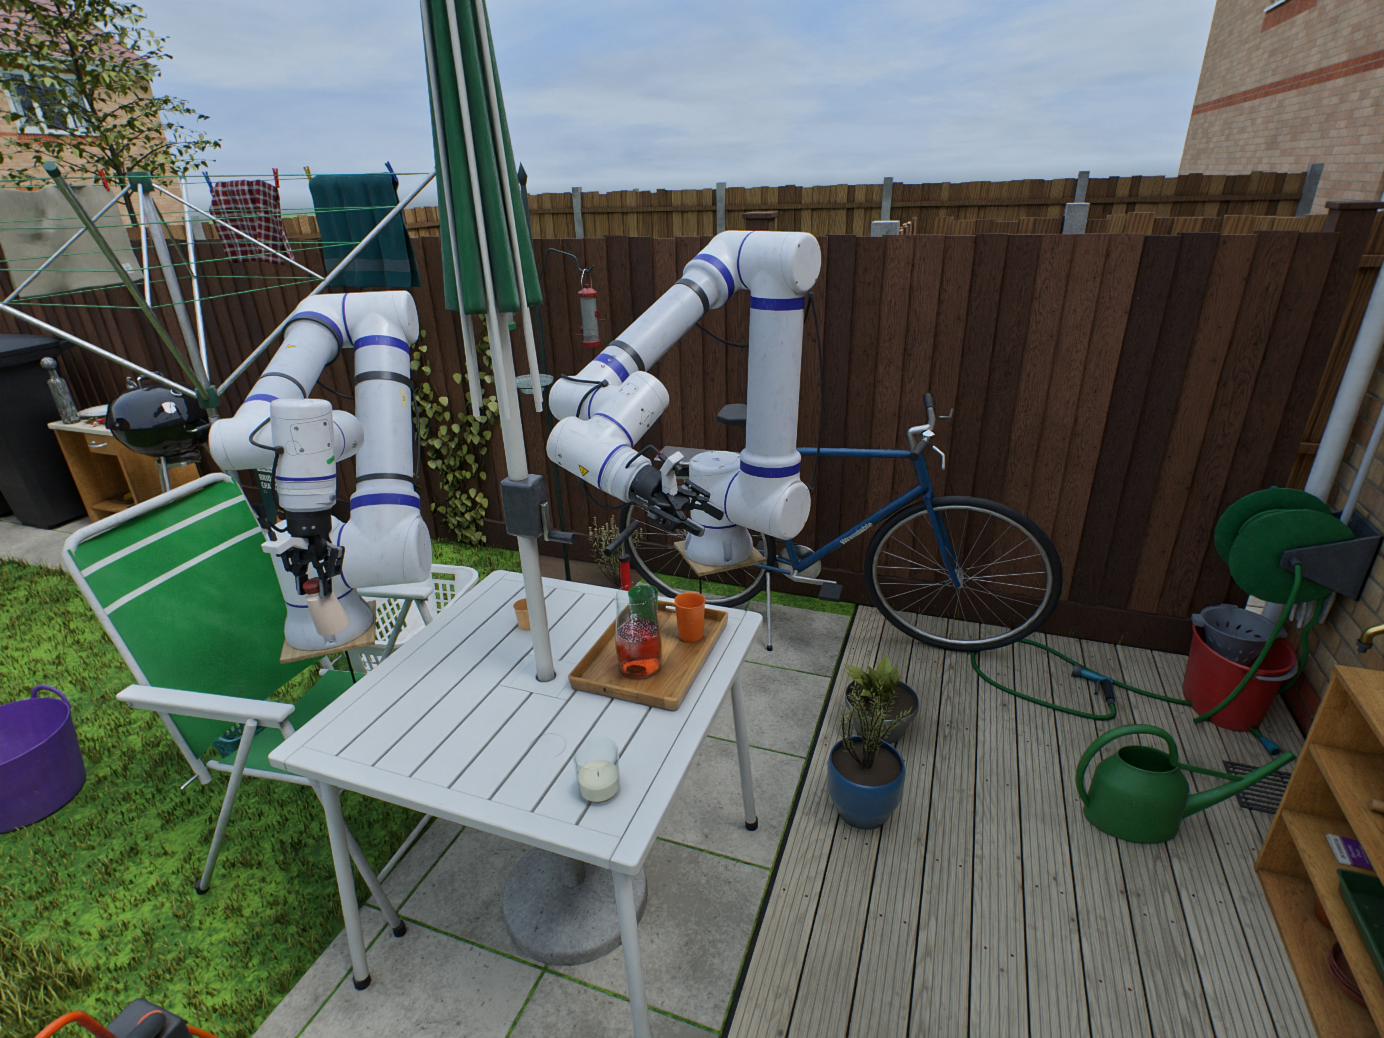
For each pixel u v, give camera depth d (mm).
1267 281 2298
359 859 1789
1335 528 2170
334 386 3810
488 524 3814
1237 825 2108
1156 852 2034
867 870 2010
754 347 1782
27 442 4040
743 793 2085
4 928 1888
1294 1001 1664
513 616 1895
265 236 3083
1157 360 2492
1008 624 3043
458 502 3772
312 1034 1667
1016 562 2931
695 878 2005
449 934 1882
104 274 2908
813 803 2231
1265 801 2180
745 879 1997
